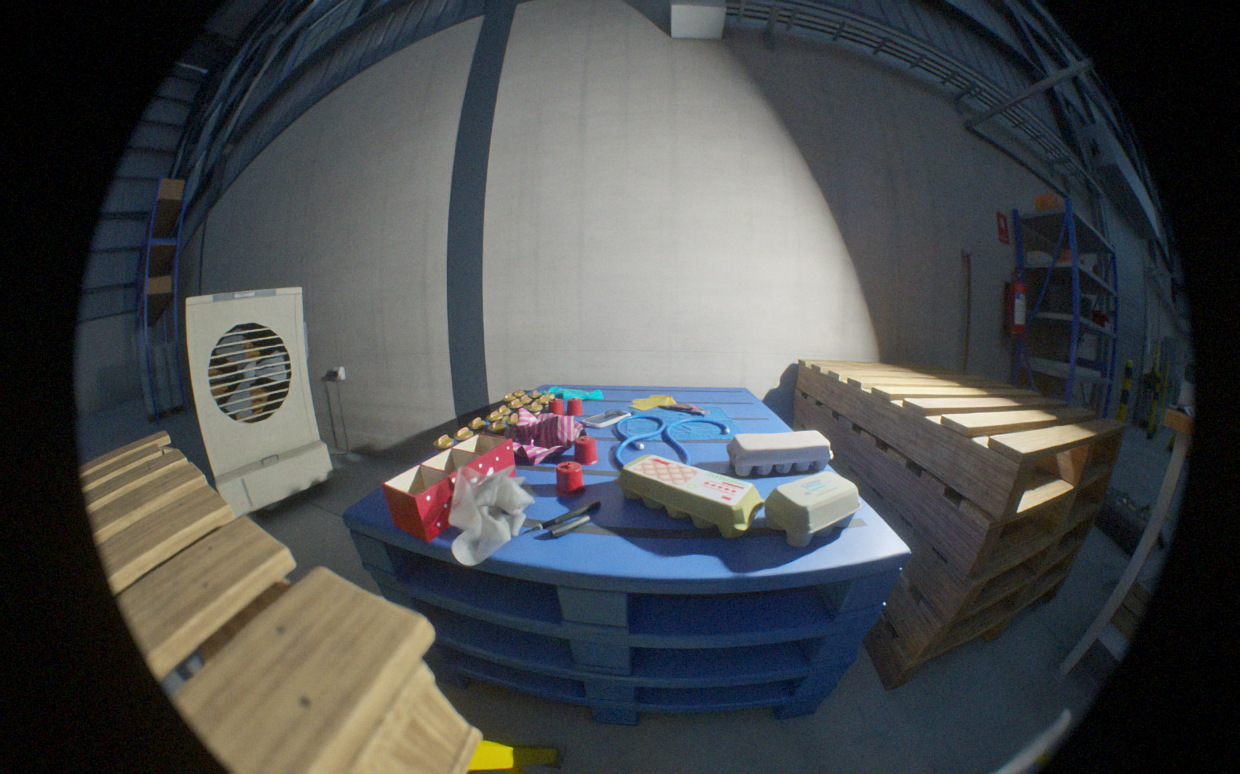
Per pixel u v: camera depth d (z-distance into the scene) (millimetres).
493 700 537
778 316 1474
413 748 76
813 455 638
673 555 425
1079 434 285
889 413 756
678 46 1194
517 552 420
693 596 499
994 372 1360
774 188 1344
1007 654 323
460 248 1540
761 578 373
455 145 1416
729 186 1367
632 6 1130
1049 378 1270
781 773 328
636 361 1583
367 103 1354
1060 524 314
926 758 202
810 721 447
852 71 1094
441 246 1548
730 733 465
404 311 1646
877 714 394
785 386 1539
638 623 443
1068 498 303
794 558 394
